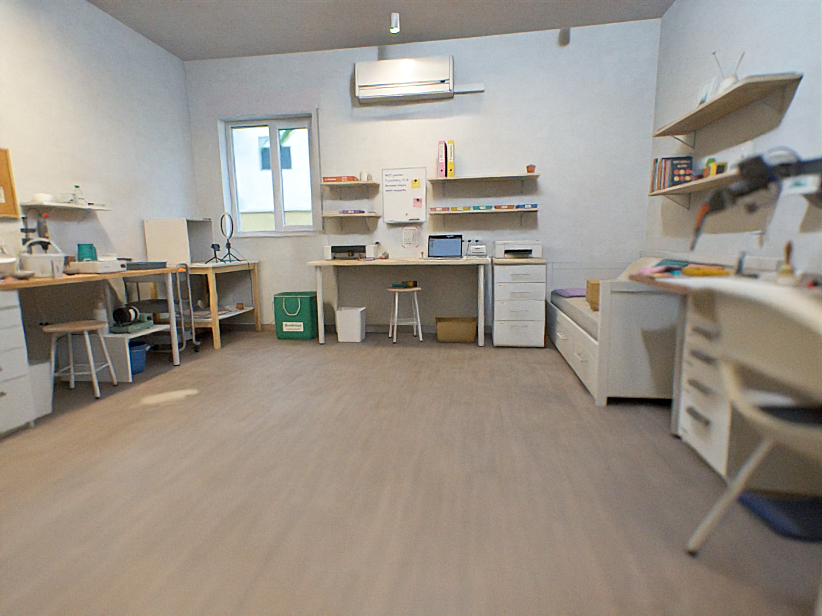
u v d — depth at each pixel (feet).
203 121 15.374
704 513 5.122
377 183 14.387
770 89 7.909
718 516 4.281
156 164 13.851
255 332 15.864
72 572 4.424
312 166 15.440
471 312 14.948
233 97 15.059
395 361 11.663
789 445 3.385
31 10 10.155
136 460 6.628
